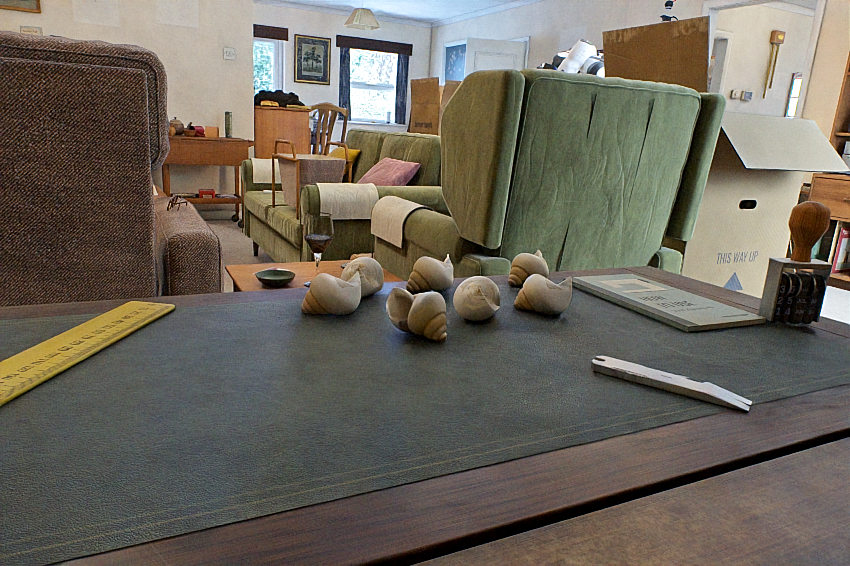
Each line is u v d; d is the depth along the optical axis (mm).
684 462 264
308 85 9195
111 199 1330
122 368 325
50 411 274
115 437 256
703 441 283
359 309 454
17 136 1208
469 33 8817
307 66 9101
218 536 200
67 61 1208
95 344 347
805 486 251
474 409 301
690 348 411
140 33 4603
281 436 265
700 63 1827
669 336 434
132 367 327
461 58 9009
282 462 244
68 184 1282
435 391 319
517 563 196
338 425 277
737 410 319
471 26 8758
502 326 434
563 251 1664
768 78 7104
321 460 248
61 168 1264
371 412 292
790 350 419
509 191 1538
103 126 1265
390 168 2940
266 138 5280
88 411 276
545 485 240
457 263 1638
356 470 242
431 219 1793
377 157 3416
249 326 403
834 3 4373
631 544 208
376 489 230
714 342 427
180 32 4719
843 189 3953
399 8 8689
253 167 3715
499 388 328
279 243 3104
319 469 241
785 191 2105
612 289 540
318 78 9219
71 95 1218
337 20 9142
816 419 314
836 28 4371
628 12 6106
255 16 8628
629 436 284
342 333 400
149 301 445
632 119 1596
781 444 285
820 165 1932
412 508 220
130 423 268
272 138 5302
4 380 295
